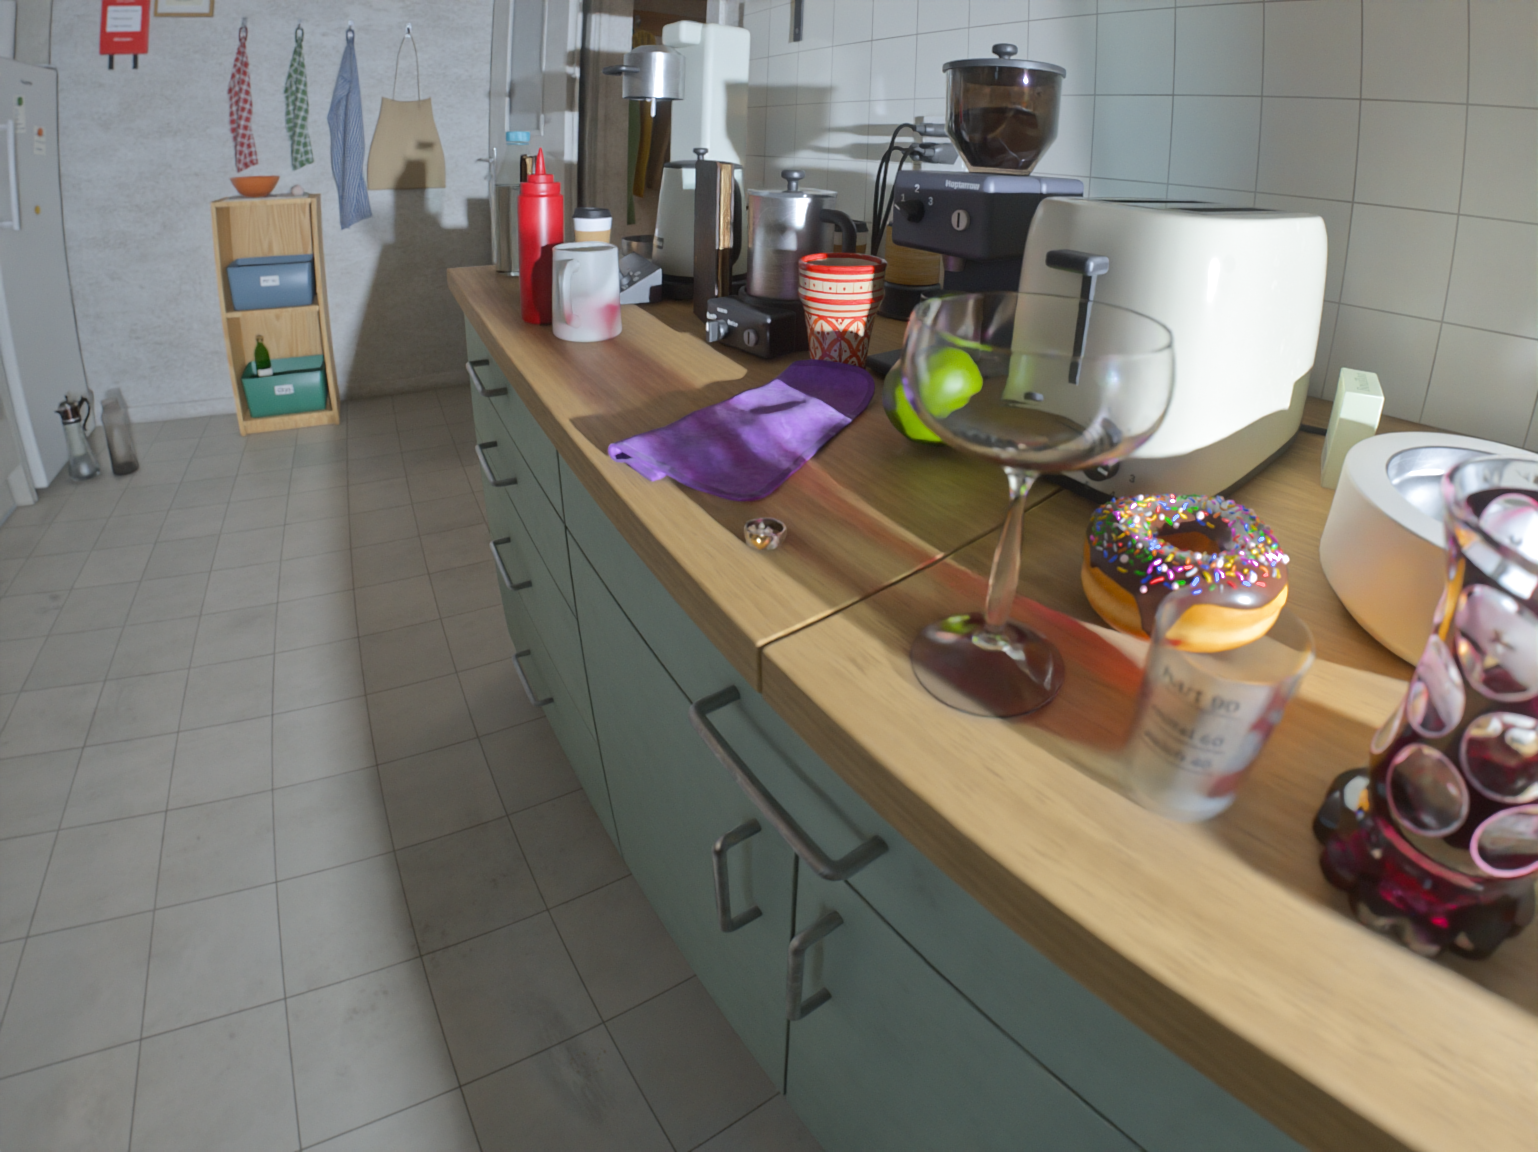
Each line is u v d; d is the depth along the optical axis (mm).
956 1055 195
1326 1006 83
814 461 440
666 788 471
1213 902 123
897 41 984
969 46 875
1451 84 428
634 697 500
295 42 2142
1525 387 385
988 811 170
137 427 1833
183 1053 299
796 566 317
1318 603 257
